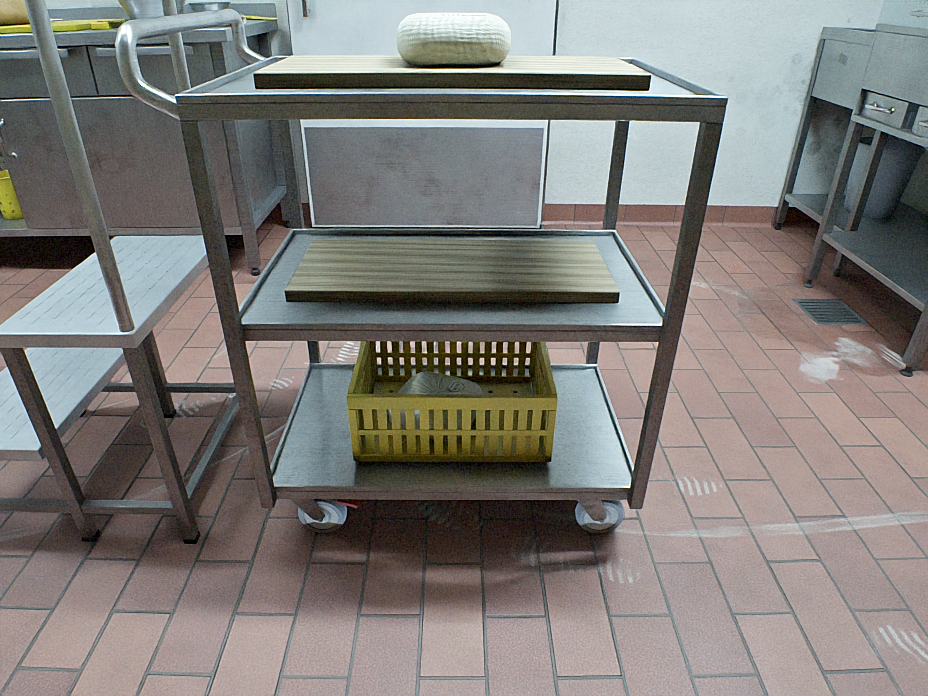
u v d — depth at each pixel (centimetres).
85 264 125.4
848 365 187.0
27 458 114.2
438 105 80.6
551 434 121.2
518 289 108.7
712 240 278.2
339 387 149.4
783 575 119.9
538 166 272.1
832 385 177.6
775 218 291.1
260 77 90.2
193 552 124.4
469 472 123.8
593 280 112.1
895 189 244.1
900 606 113.2
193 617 111.4
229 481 142.5
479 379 149.1
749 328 207.0
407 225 286.2
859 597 115.1
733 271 248.2
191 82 205.3
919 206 264.1
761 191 287.1
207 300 223.5
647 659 104.9
